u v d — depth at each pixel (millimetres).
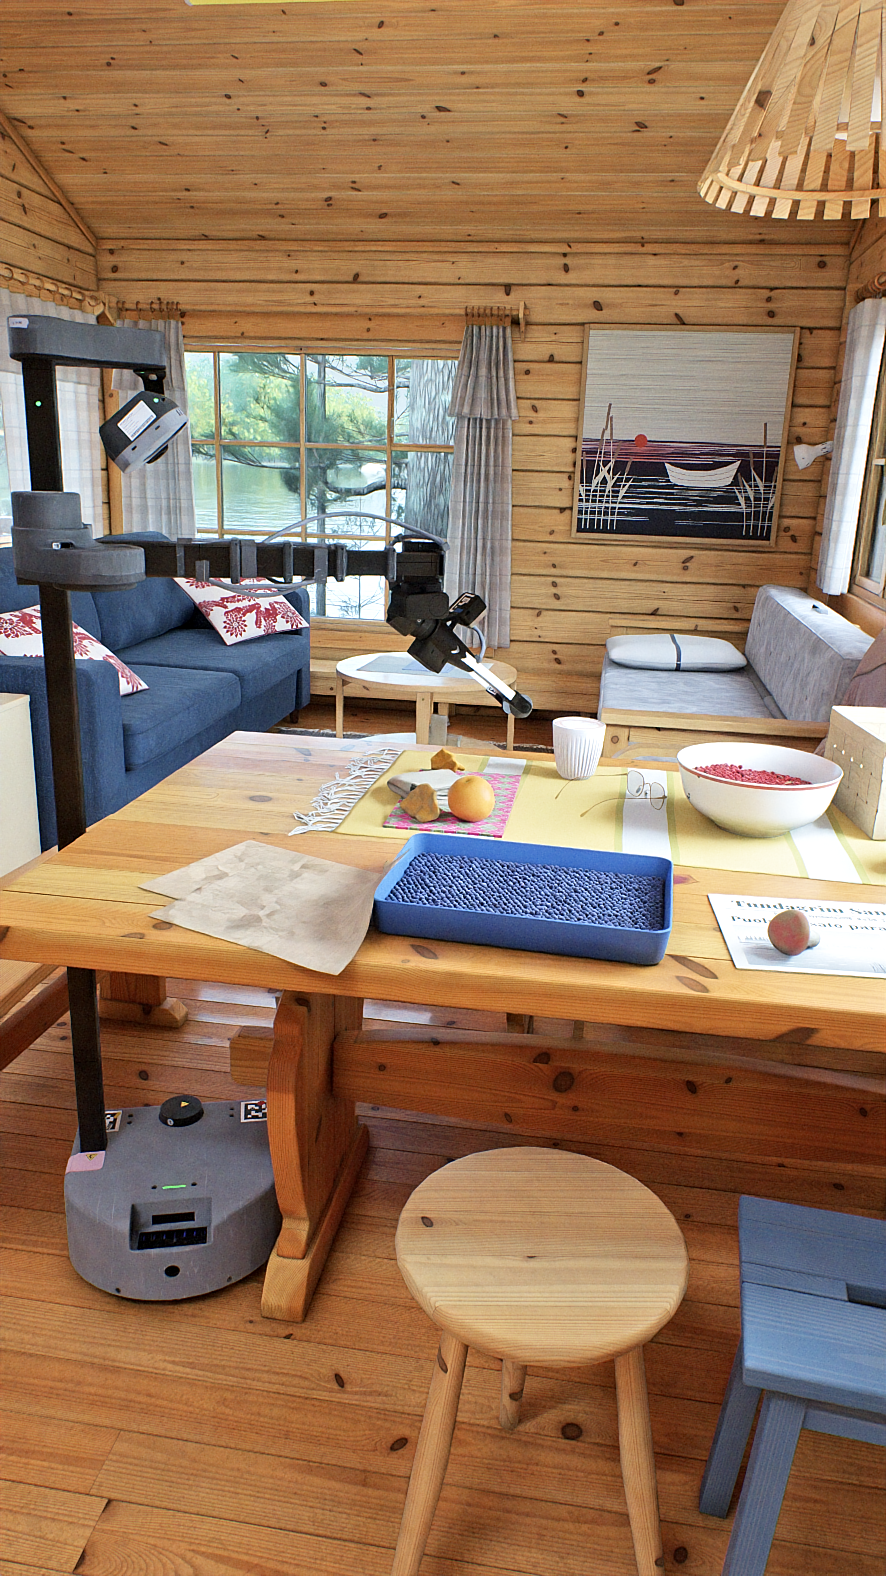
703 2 3507
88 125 4367
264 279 5111
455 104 4065
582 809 1686
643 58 3762
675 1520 1330
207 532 5518
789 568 5113
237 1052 1733
